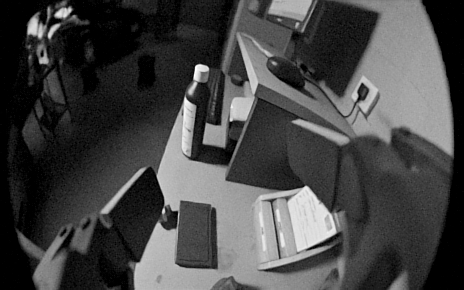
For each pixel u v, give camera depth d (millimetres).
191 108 271
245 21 844
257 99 222
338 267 286
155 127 1567
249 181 371
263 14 802
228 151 401
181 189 312
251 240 291
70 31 1034
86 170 888
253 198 363
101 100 1468
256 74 226
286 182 381
